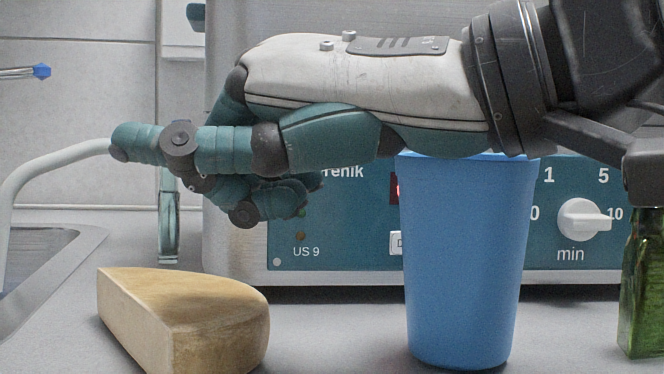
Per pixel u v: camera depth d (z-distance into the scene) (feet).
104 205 2.750
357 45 0.993
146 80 2.736
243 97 0.973
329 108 0.938
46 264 1.768
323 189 1.472
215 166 0.957
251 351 1.087
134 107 2.741
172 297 1.150
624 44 0.855
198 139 0.945
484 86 0.920
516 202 1.072
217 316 1.052
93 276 1.695
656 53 0.844
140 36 2.715
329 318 1.416
